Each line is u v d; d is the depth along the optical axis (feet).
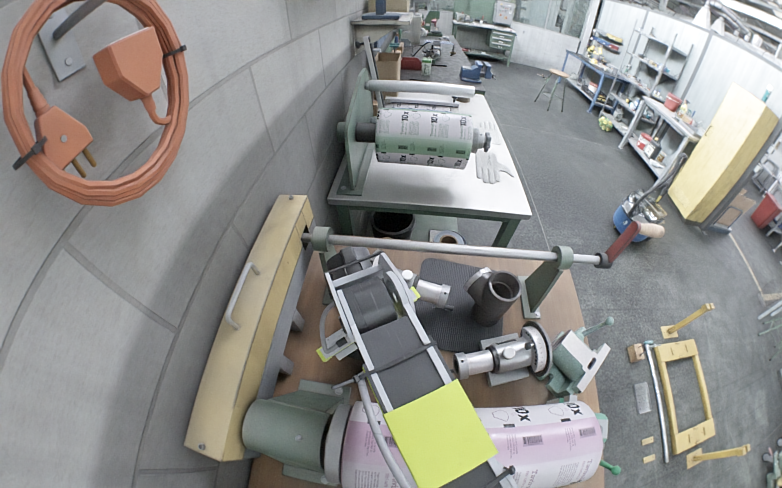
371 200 2.965
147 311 0.777
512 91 13.106
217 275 1.245
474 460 0.547
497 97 12.255
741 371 3.302
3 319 0.221
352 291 0.844
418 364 0.727
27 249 0.311
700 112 6.090
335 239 1.784
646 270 5.687
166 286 0.887
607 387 3.982
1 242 0.230
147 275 0.784
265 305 1.294
